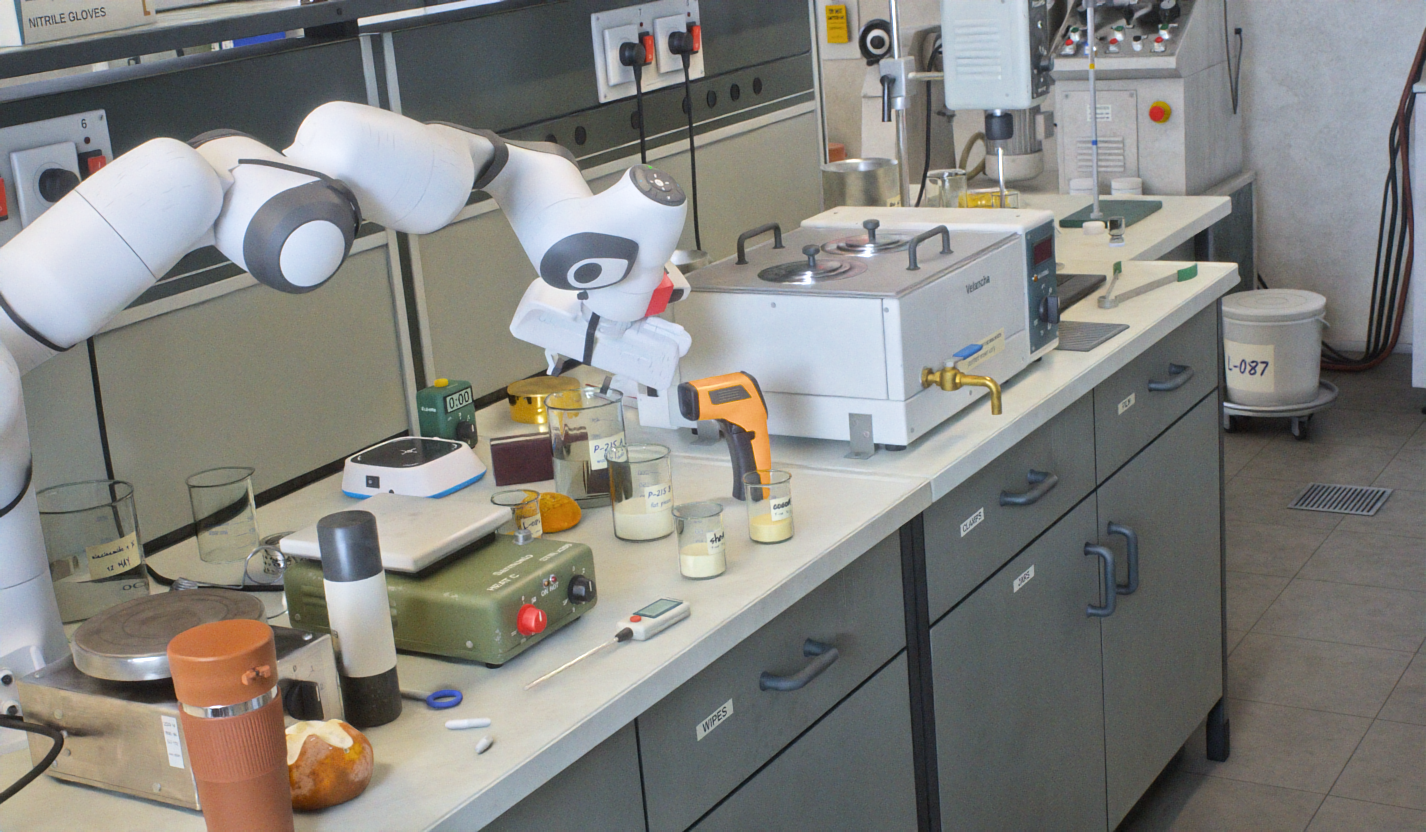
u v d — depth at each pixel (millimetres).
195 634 1544
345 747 1643
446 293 2760
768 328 2490
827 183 3469
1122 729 3082
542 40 2898
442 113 2719
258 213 1847
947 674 2503
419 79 2673
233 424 2432
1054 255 2789
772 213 3509
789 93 3523
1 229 2109
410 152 1954
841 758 2270
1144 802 3420
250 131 2415
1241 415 5535
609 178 3074
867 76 5779
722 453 2513
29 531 1830
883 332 2409
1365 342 6113
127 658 1656
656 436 2624
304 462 2543
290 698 1716
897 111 3233
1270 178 6132
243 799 1533
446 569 1952
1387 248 5771
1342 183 6024
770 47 3454
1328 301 6147
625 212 2173
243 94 2400
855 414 2458
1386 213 5982
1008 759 2696
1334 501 4830
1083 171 5546
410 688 1874
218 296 2395
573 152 2984
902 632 2382
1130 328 2961
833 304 2432
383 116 1950
